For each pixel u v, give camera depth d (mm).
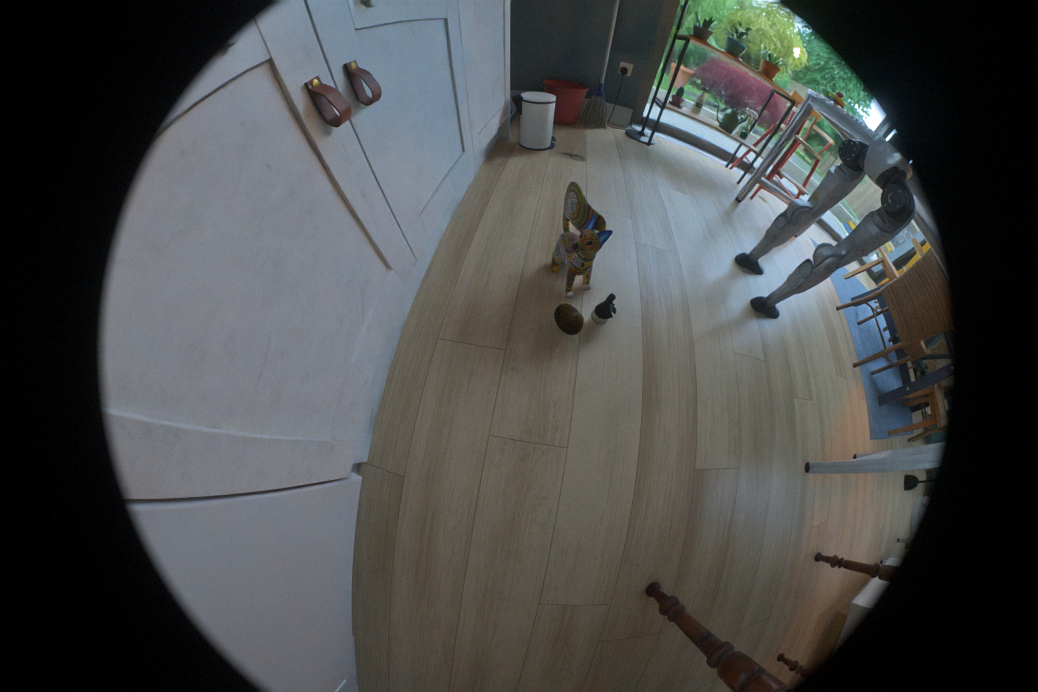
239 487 132
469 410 559
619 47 711
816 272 419
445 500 484
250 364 166
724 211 929
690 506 483
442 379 582
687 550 438
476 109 546
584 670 308
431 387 573
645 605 386
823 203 355
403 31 167
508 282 684
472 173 845
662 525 468
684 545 444
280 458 201
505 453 529
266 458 178
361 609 346
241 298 145
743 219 932
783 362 637
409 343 610
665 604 314
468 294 666
